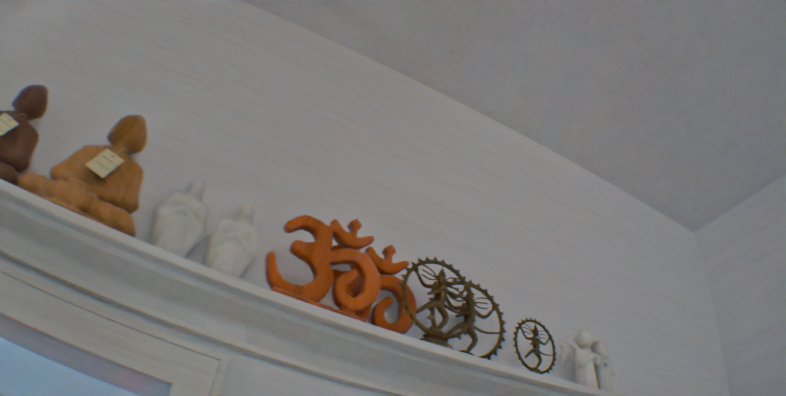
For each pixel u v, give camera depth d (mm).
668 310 1195
